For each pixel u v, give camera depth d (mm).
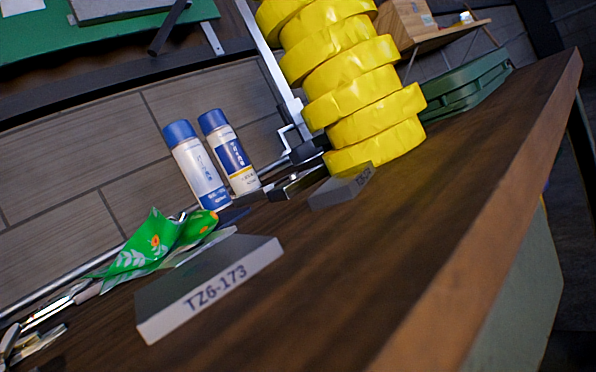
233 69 1013
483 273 122
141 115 824
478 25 1560
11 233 616
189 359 128
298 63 332
